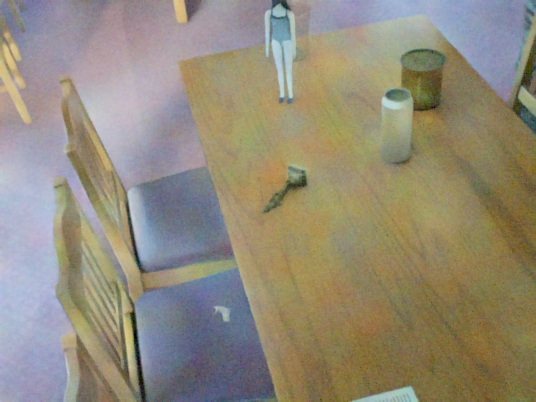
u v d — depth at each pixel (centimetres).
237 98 200.5
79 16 415.6
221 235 202.8
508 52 348.6
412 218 159.2
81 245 159.5
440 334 135.4
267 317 142.0
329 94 198.1
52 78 366.5
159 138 320.3
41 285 259.5
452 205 161.2
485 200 161.5
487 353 131.4
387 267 149.1
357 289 145.3
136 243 207.4
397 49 212.6
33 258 270.1
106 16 412.8
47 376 229.6
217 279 190.8
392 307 141.2
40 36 401.3
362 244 154.6
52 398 223.3
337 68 207.7
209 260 200.4
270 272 150.8
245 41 378.0
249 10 403.5
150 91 349.6
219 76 209.8
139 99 345.2
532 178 165.6
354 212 162.2
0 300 255.7
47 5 430.0
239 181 173.7
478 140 177.6
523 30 283.3
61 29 405.4
